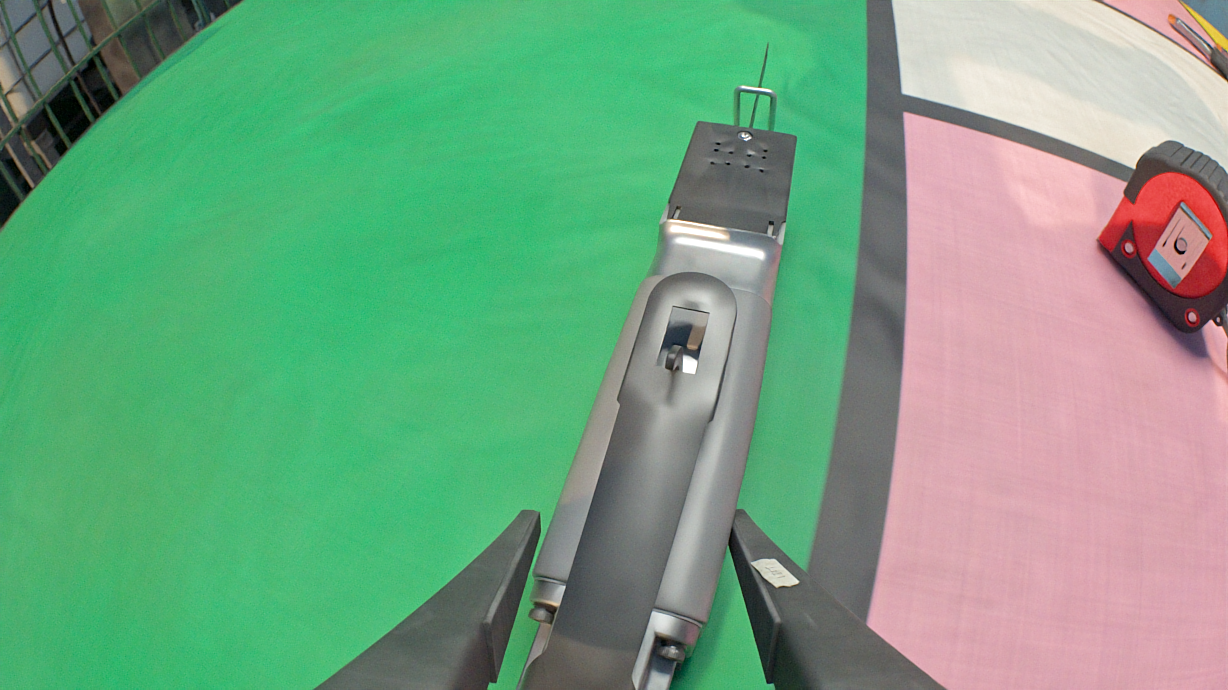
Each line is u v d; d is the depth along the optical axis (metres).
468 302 0.218
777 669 0.084
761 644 0.093
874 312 0.197
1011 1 0.369
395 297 0.224
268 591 0.159
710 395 0.127
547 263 0.225
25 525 0.174
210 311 0.234
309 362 0.210
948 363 0.182
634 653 0.103
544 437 0.183
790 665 0.077
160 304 0.242
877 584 0.145
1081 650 0.119
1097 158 0.241
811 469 0.167
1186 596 0.116
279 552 0.166
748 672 0.136
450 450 0.183
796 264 0.213
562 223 0.238
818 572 0.149
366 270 0.235
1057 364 0.175
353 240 0.247
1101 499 0.145
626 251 0.225
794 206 0.231
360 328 0.217
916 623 0.136
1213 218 0.136
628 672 0.101
